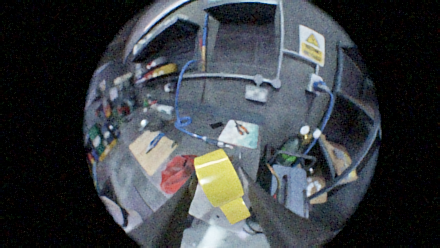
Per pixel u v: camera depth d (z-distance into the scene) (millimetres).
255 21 298
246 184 68
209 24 369
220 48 487
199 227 573
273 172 450
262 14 207
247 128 670
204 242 410
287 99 549
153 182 274
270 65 467
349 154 312
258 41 395
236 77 562
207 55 540
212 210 242
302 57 331
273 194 361
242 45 440
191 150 471
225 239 483
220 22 315
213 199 70
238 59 508
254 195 51
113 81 804
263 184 561
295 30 243
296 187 372
